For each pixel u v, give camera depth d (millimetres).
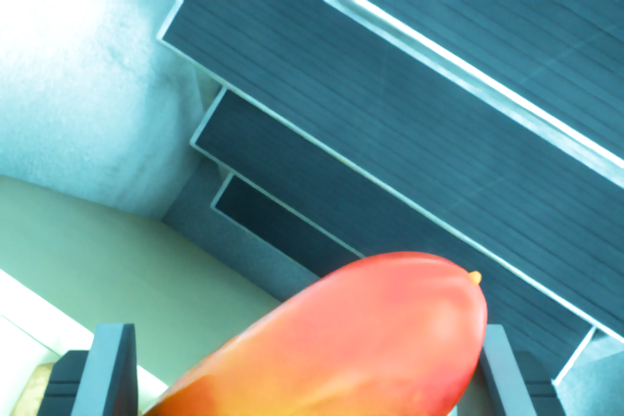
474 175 662
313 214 906
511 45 439
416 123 665
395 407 176
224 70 687
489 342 196
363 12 1260
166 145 1219
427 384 176
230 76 687
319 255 1133
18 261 556
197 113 1256
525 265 659
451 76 662
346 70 673
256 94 686
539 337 878
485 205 662
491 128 657
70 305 533
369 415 176
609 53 432
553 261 656
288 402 179
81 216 911
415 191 669
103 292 627
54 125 889
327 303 183
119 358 189
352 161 677
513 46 439
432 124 665
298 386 178
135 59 967
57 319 506
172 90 1119
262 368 184
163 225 1366
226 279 1201
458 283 182
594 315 655
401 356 174
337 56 673
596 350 890
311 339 181
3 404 505
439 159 664
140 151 1144
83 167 1013
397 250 895
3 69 746
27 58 770
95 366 186
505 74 439
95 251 766
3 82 758
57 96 859
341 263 1129
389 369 174
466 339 179
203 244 1395
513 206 658
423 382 175
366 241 900
